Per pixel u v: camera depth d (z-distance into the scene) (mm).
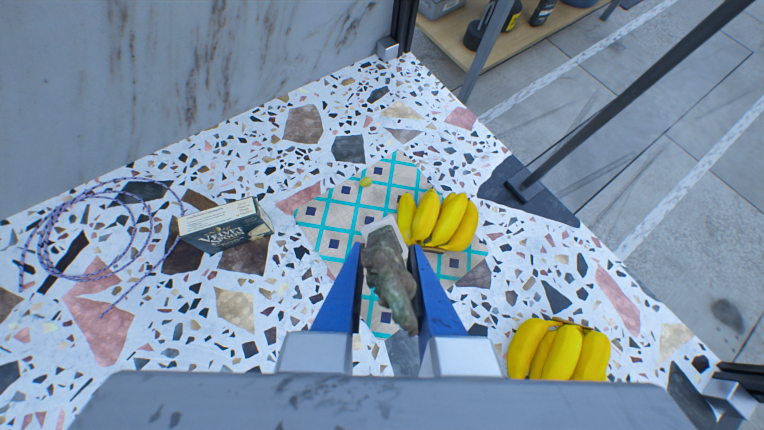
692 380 464
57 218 464
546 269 513
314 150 562
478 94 1761
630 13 2248
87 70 376
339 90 626
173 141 533
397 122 607
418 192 545
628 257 1434
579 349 399
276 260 474
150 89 440
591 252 535
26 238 450
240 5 426
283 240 488
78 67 368
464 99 1666
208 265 461
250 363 415
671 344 483
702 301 1381
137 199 491
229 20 433
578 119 1761
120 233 467
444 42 1585
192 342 418
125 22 362
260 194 516
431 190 519
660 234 1503
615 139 1727
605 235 1469
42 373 387
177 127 516
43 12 314
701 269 1447
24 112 370
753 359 1298
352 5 541
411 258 100
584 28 2118
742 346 1323
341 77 641
